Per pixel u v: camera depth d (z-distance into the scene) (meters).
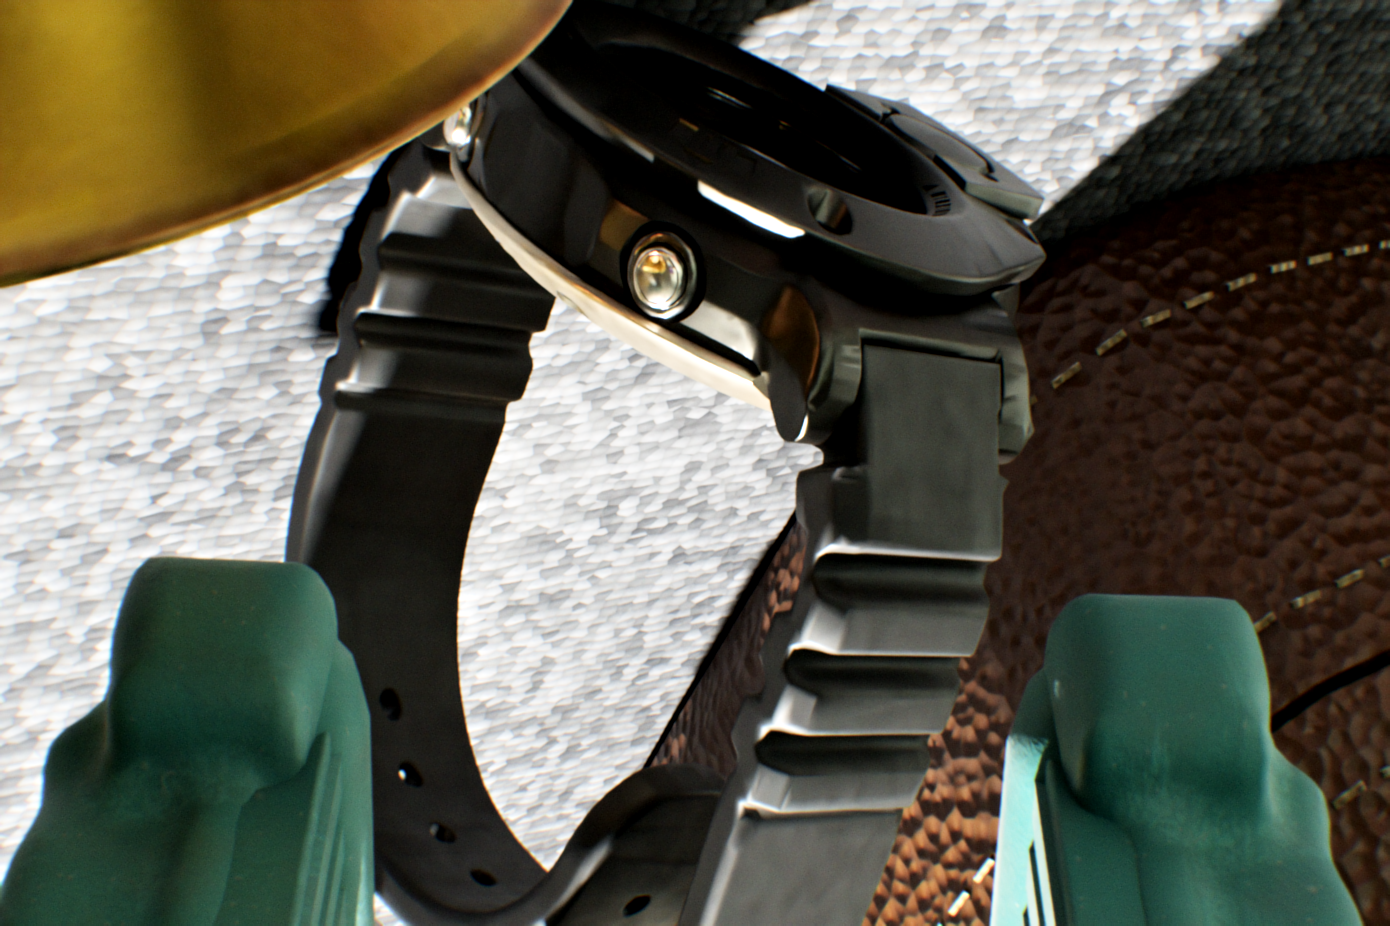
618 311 0.246
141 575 0.214
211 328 0.289
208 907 0.197
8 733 0.325
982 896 0.348
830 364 0.242
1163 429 0.343
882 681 0.254
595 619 0.372
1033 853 0.216
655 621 0.380
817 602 0.244
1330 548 0.337
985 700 0.347
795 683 0.246
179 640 0.207
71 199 0.166
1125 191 0.358
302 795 0.207
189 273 0.281
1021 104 0.331
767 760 0.248
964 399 0.255
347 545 0.292
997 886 0.223
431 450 0.296
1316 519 0.339
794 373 0.242
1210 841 0.207
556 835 0.413
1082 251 0.355
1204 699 0.207
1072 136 0.342
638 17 0.277
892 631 0.249
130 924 0.198
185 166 0.167
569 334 0.321
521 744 0.387
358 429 0.288
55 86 0.168
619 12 0.275
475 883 0.283
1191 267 0.353
